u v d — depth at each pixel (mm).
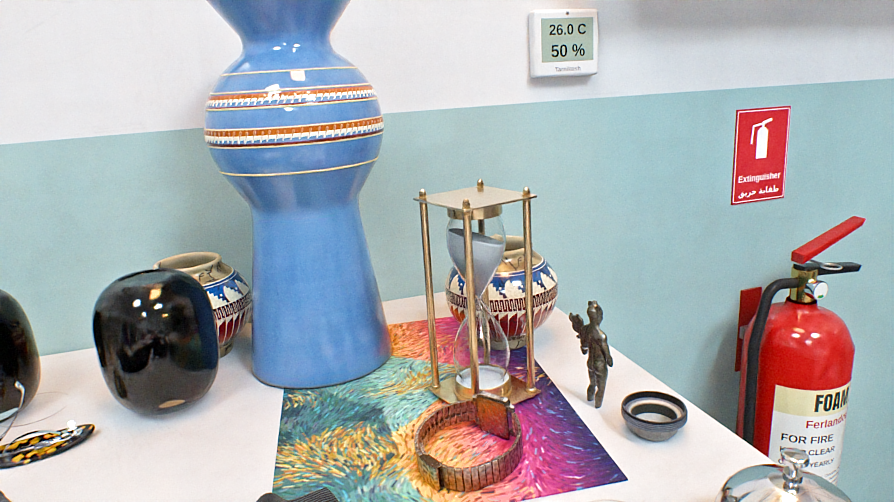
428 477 413
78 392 578
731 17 843
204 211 690
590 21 760
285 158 496
